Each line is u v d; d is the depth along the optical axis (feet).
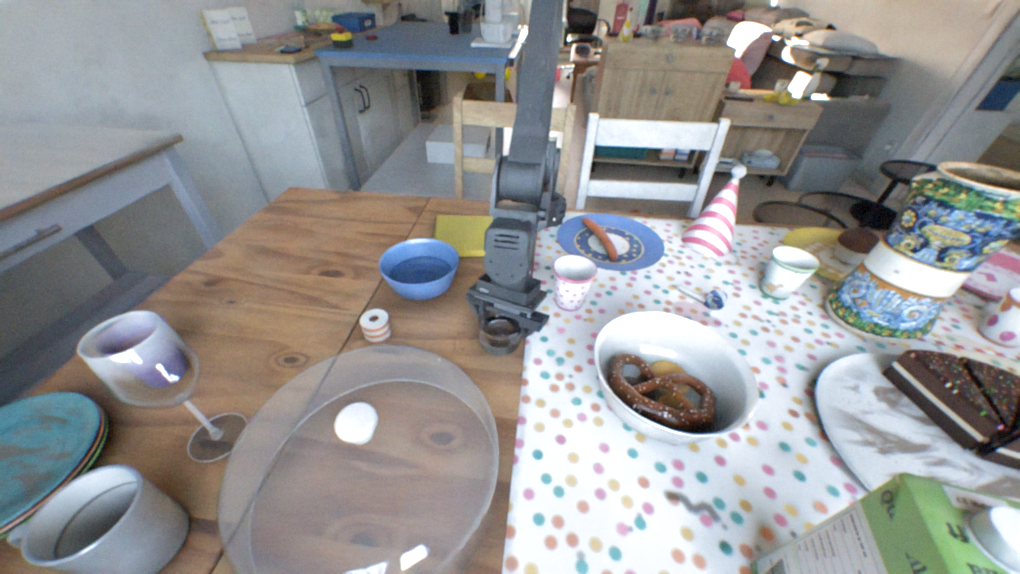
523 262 1.520
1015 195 1.499
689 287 2.381
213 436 1.590
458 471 1.494
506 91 12.780
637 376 1.825
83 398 1.595
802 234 2.817
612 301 2.270
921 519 0.735
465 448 1.566
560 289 2.099
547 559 1.274
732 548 1.306
